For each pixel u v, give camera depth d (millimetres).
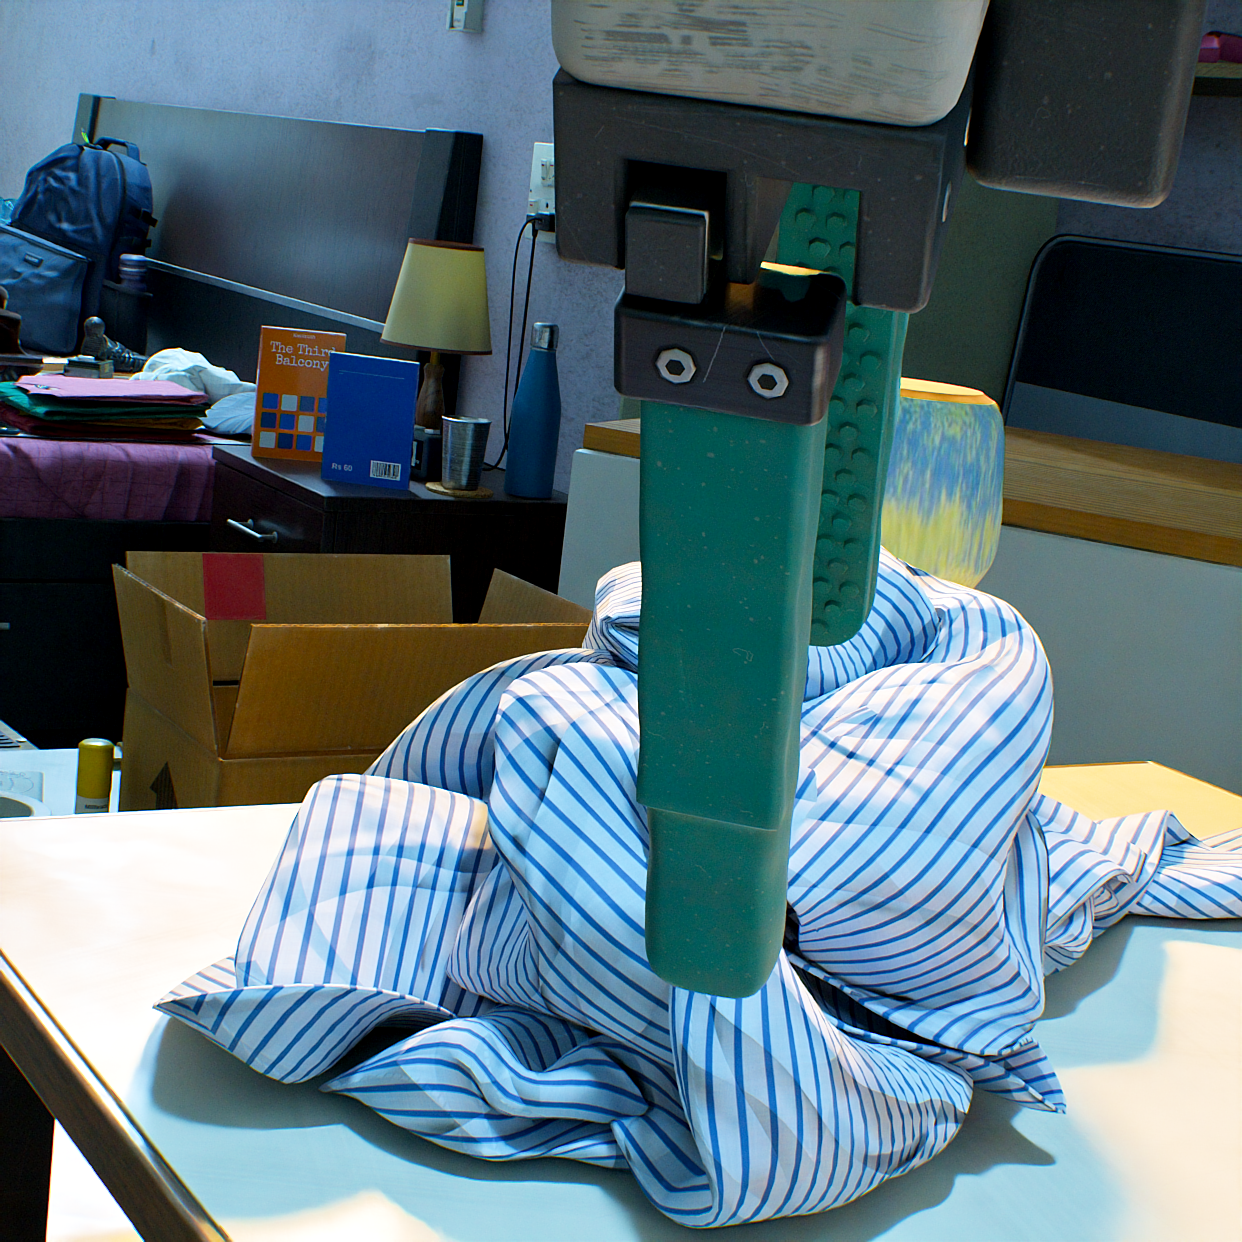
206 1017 592
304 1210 552
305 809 674
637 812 608
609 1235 558
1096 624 1746
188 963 705
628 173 218
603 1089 585
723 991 291
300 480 3193
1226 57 3064
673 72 208
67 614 3425
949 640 734
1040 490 1868
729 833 271
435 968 657
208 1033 598
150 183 4697
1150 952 831
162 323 4692
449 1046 586
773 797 262
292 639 1419
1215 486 2058
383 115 3970
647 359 223
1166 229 3429
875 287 217
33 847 798
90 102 5142
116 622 3469
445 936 666
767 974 289
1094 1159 639
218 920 747
